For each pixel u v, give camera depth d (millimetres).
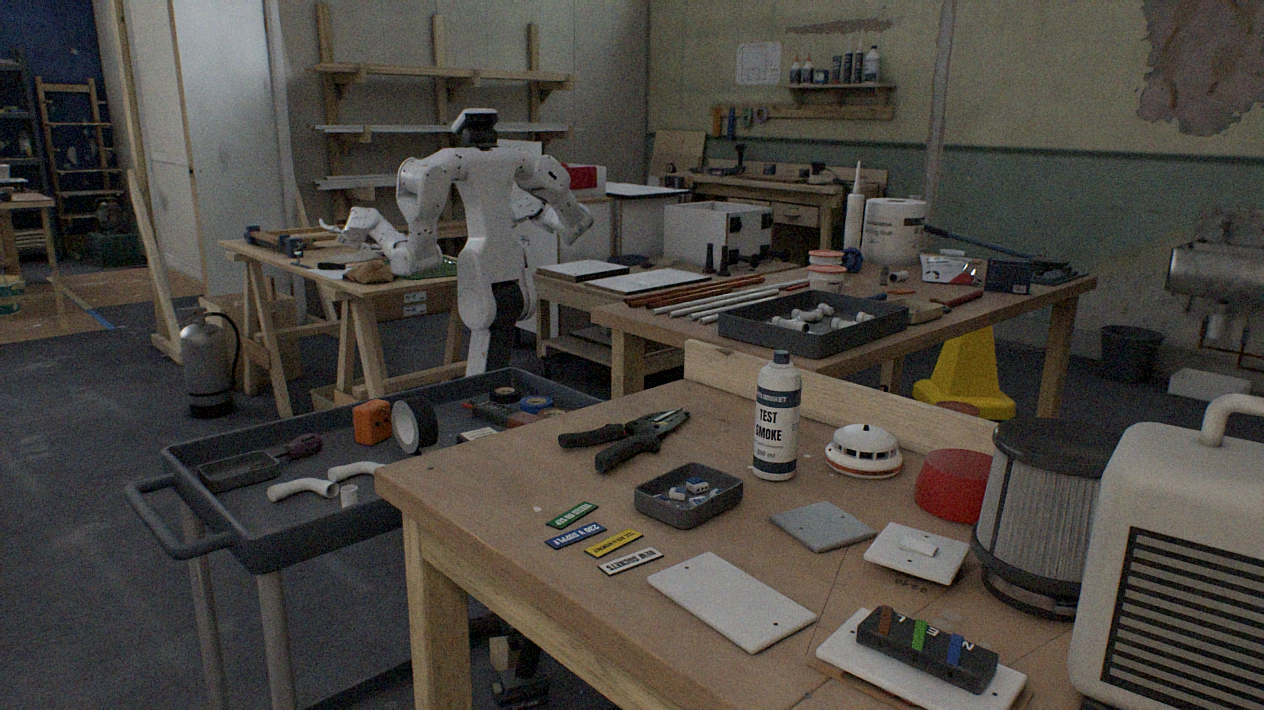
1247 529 557
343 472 1377
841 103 5759
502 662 1839
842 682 689
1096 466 729
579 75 6595
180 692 1999
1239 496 561
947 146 5293
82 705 1951
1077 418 3907
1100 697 640
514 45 6137
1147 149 4493
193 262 6686
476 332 2797
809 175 5807
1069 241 4863
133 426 3638
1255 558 558
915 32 5313
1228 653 579
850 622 742
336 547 1192
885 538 876
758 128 6338
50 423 3658
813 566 866
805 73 5800
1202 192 4346
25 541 2674
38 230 7294
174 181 6672
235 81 4646
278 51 4898
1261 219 4178
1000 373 4573
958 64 5150
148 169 4587
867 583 836
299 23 5085
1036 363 4768
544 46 6316
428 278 3063
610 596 807
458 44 5831
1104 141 4637
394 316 5518
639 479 1064
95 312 5597
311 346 4888
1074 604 769
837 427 1248
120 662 2102
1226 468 588
